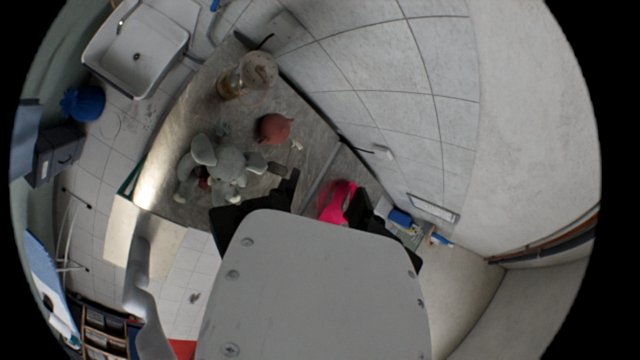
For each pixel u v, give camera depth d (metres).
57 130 0.322
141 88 0.633
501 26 0.085
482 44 0.146
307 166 0.760
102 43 0.312
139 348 0.139
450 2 0.122
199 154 0.324
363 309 0.054
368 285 0.064
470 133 0.347
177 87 1.111
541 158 0.173
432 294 1.590
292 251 0.074
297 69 0.578
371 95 0.502
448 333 1.167
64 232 0.558
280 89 0.584
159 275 0.574
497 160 0.335
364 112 0.617
